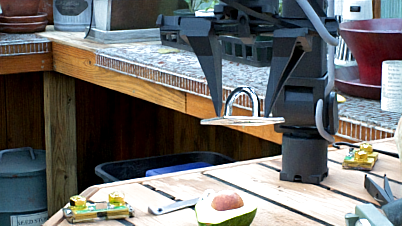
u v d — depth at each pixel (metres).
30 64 2.799
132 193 1.208
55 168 2.941
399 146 1.326
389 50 1.838
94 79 2.603
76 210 1.102
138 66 2.382
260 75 2.141
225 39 2.342
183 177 1.283
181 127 3.414
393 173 1.305
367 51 1.869
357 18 2.102
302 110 1.216
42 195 3.008
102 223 1.090
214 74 0.897
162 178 1.282
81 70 2.668
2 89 3.359
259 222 1.094
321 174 1.259
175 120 3.444
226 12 0.916
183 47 2.547
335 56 2.207
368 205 0.939
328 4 1.177
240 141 3.103
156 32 2.735
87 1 2.936
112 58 2.474
